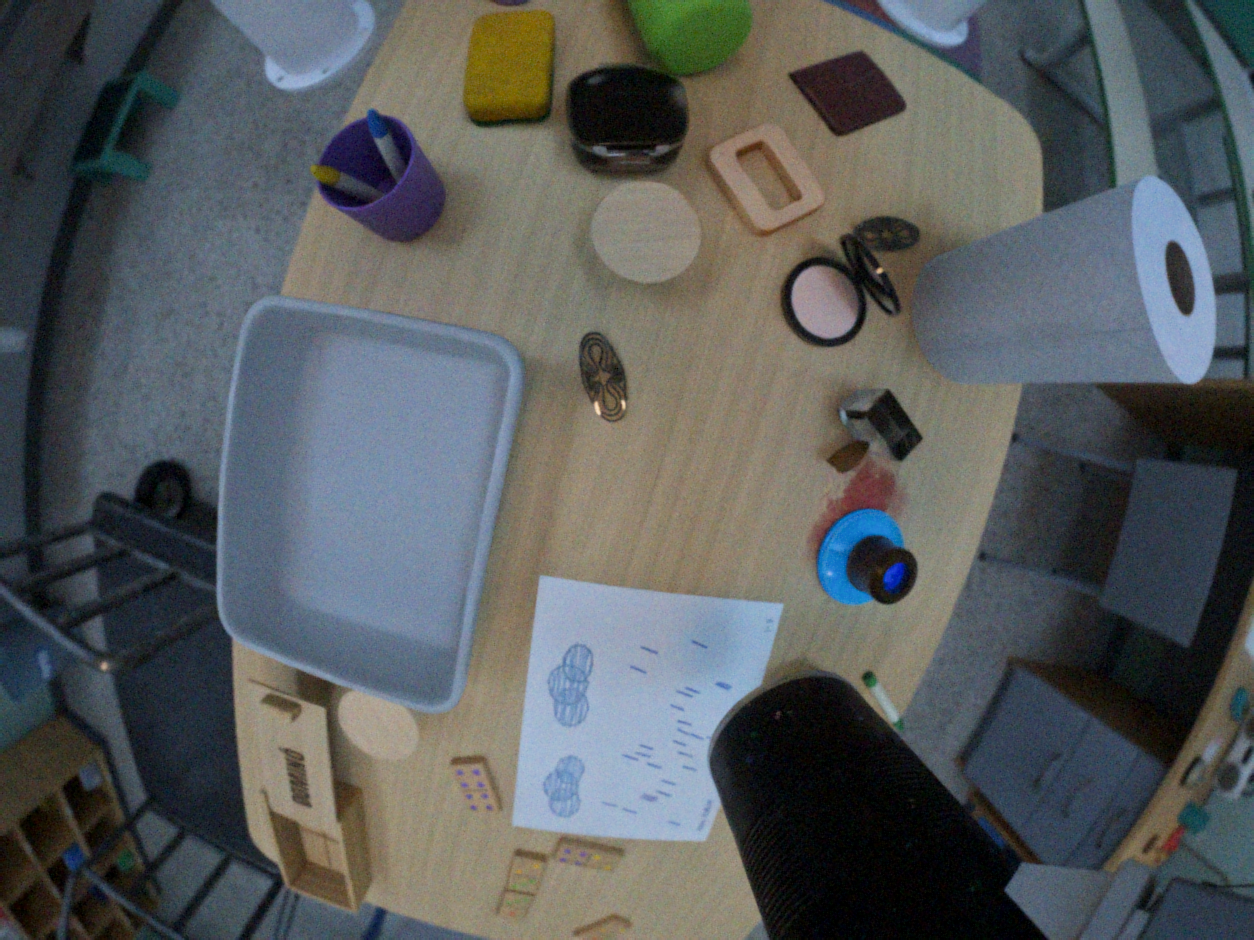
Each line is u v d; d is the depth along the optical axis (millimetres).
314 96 977
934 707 1193
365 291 368
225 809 926
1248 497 662
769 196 358
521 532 392
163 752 908
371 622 400
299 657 330
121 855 1182
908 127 346
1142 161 610
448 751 420
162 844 1330
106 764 1189
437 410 378
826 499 389
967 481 388
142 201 999
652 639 403
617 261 305
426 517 388
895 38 331
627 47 340
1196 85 824
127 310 1043
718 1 245
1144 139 599
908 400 379
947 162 350
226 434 303
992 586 1145
